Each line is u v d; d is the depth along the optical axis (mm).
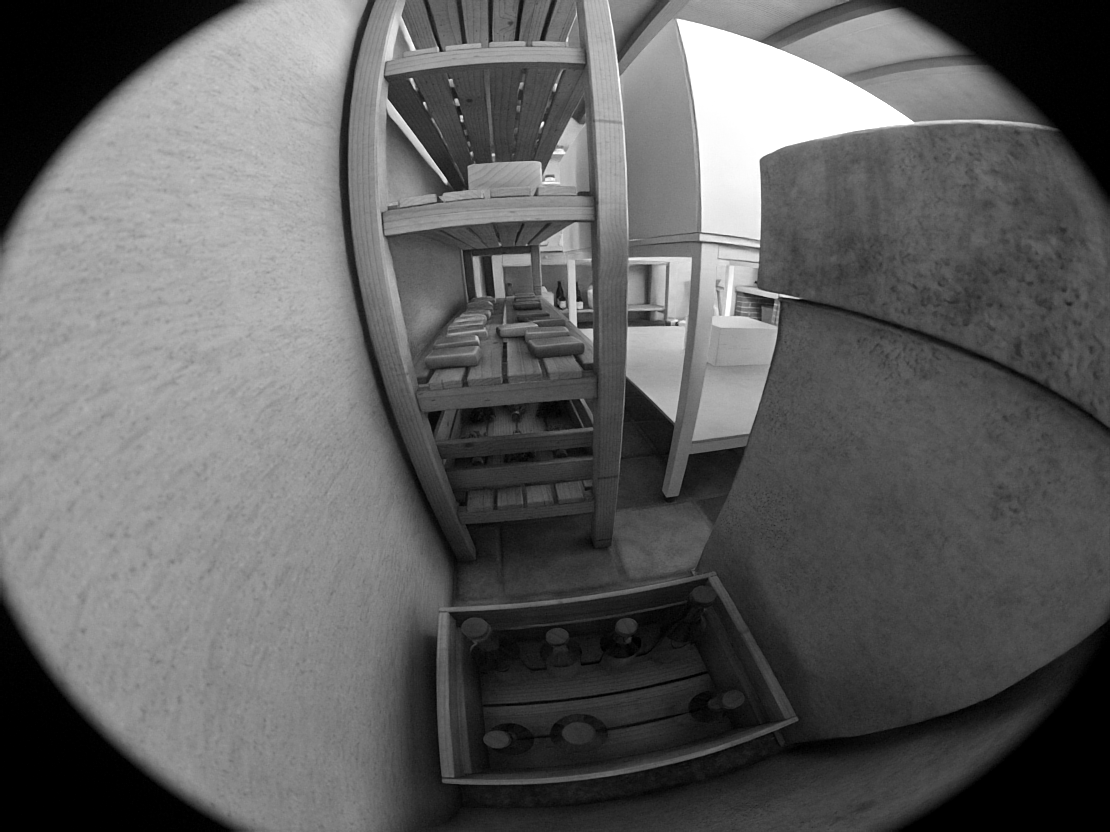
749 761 237
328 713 147
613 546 757
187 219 102
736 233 502
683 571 669
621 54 951
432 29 228
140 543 79
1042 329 69
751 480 457
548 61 226
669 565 685
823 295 255
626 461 1072
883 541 227
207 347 151
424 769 196
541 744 315
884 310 194
